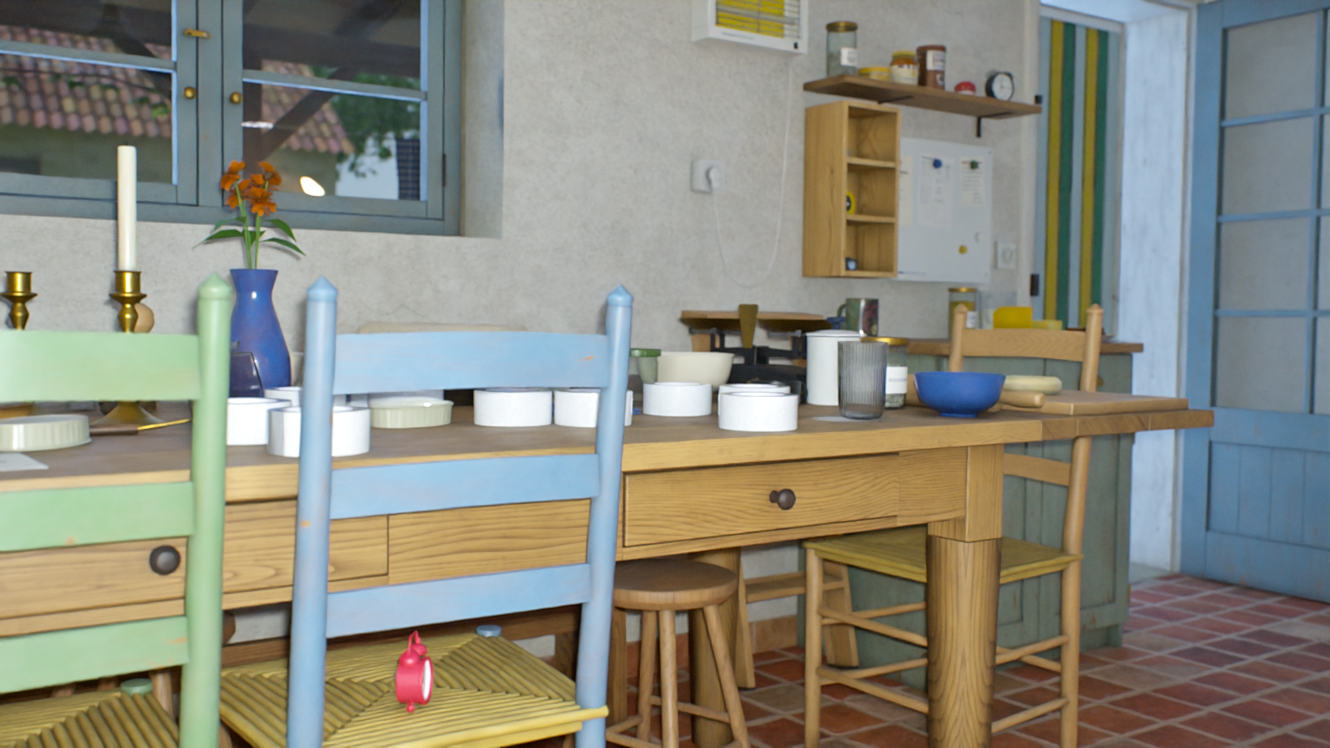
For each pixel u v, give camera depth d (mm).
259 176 1852
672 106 3090
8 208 2447
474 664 1620
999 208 3799
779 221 3246
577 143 2936
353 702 1451
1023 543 2542
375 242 2662
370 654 1655
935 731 2015
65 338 1052
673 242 3108
